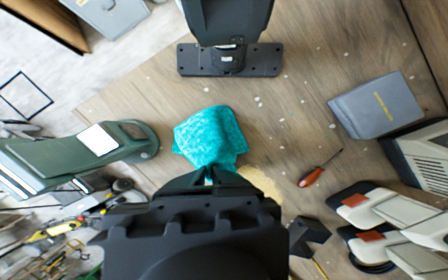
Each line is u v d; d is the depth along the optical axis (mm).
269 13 101
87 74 1080
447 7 157
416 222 168
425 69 201
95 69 1065
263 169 262
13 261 1522
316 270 326
